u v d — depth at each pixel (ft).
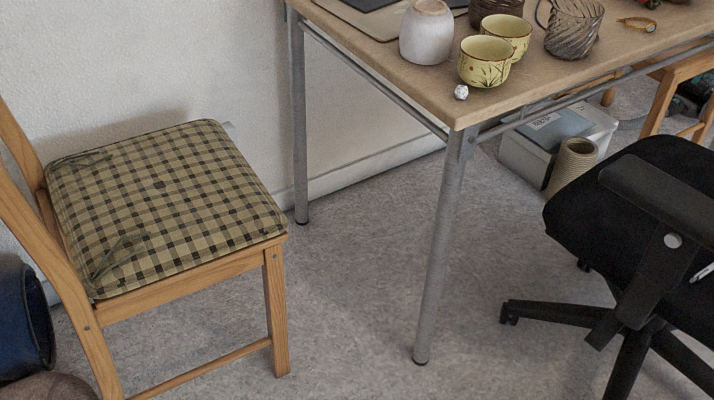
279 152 5.636
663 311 3.485
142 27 4.242
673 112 7.218
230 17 4.575
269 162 5.638
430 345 4.659
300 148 5.304
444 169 3.556
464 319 5.150
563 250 5.788
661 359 4.919
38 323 4.839
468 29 3.722
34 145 4.292
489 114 3.115
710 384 4.345
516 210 6.184
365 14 3.798
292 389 4.611
